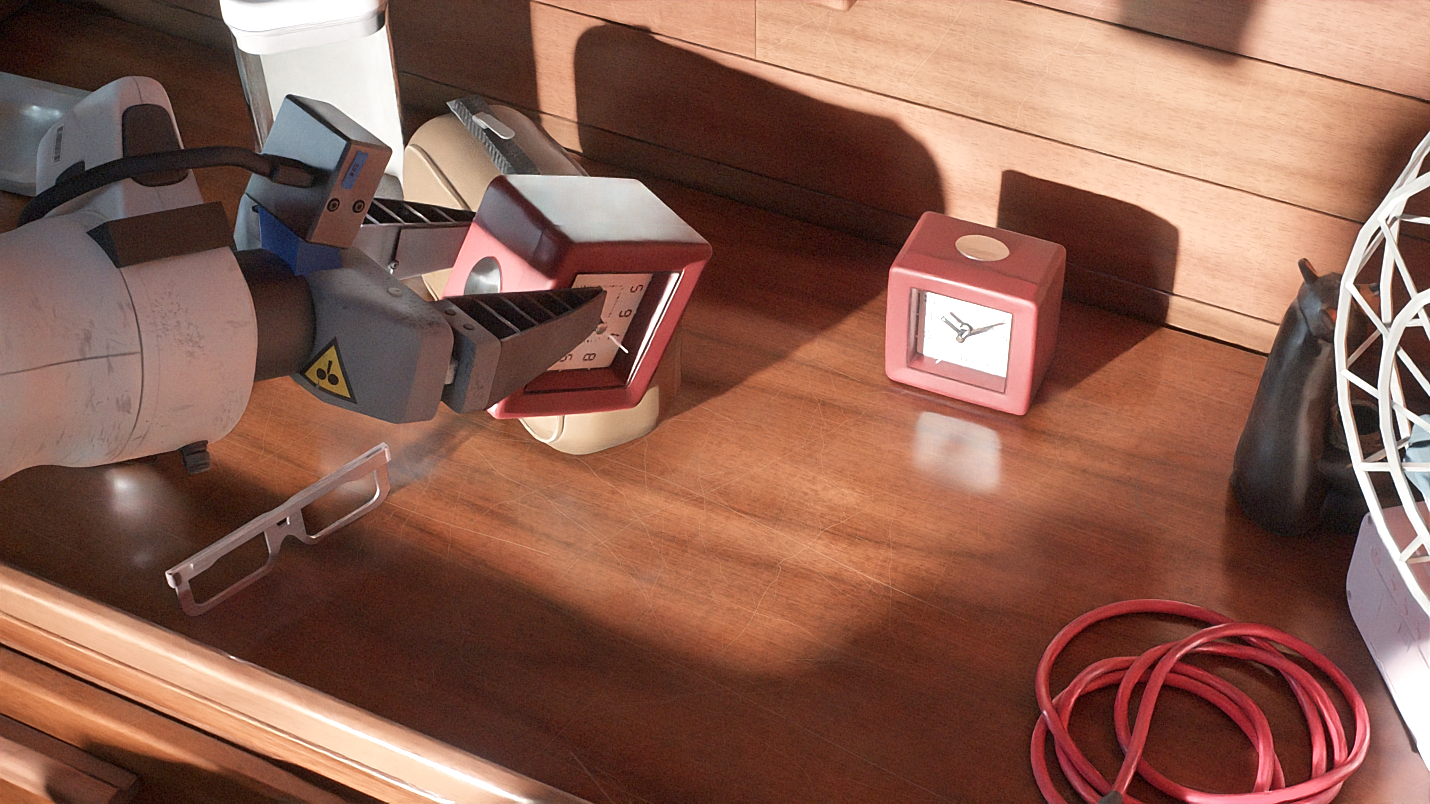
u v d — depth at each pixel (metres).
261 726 1.098
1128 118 1.219
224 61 1.527
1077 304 1.316
